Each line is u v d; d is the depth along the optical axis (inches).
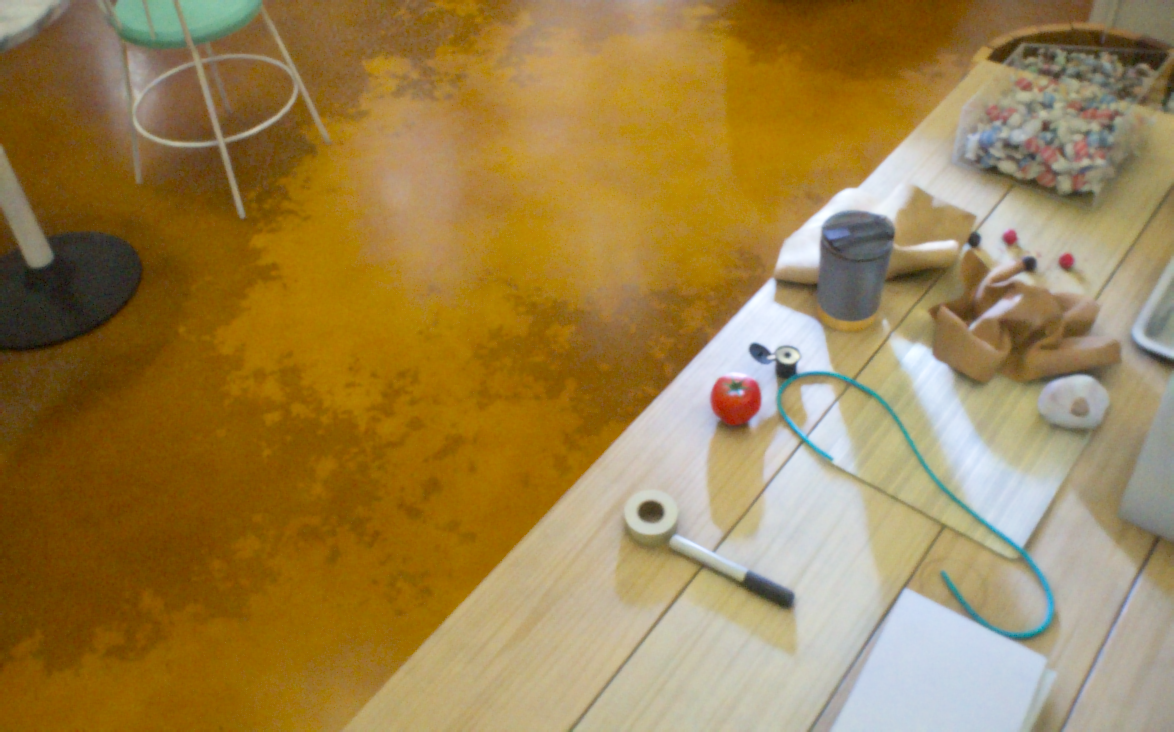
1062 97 63.25
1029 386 50.36
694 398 51.18
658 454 48.90
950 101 67.36
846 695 40.38
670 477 47.94
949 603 42.83
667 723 39.99
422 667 42.16
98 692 78.50
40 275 107.23
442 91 133.11
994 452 47.77
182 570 85.41
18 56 144.52
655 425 50.13
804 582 43.83
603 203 115.47
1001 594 42.99
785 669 41.23
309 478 91.13
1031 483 46.50
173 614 82.65
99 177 124.02
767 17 141.07
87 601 83.97
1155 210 58.95
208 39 107.86
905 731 37.51
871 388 51.00
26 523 89.66
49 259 107.58
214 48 143.50
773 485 47.32
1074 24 83.66
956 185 61.44
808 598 43.31
